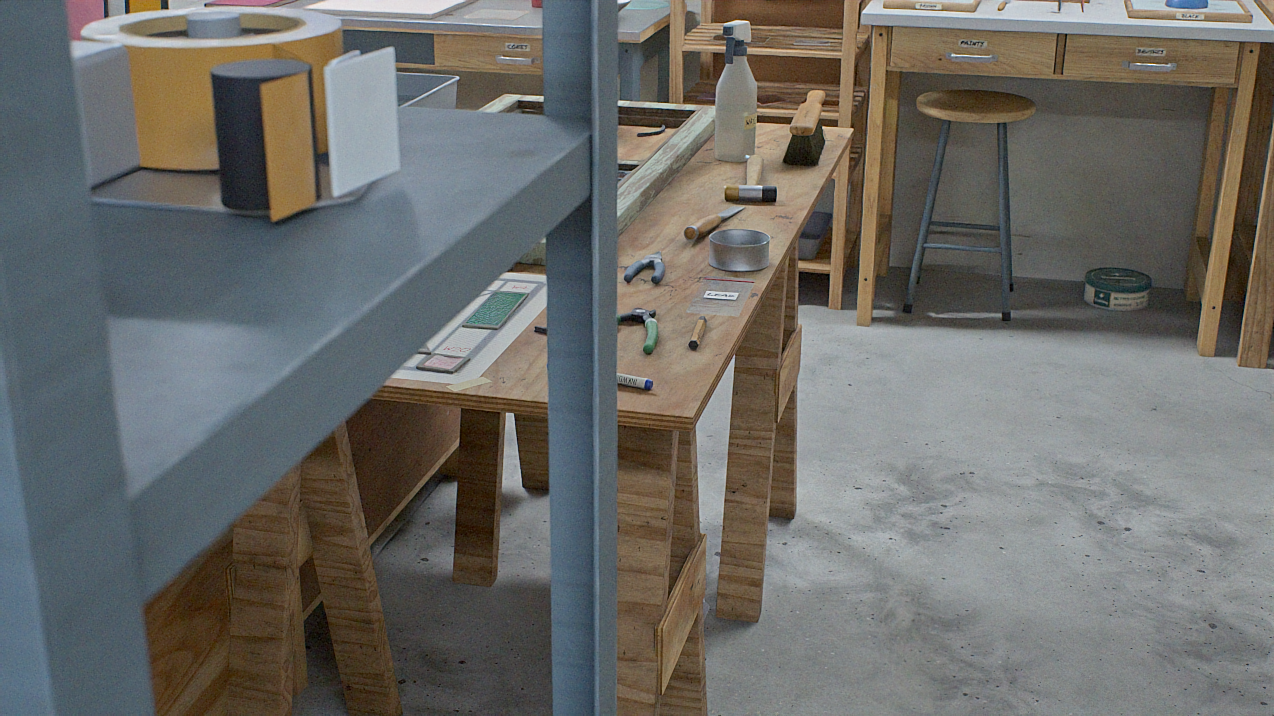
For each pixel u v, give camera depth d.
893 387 3.979
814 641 2.826
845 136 2.982
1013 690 2.680
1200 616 2.917
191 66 0.600
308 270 0.507
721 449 3.614
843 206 4.429
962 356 4.190
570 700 0.848
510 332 1.947
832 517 3.291
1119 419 3.793
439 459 3.218
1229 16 3.931
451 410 3.262
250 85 0.542
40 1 0.297
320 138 0.638
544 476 3.383
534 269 2.190
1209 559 3.126
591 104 0.728
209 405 0.400
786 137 2.971
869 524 3.262
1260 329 4.082
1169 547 3.173
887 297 4.650
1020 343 4.287
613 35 0.707
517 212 0.608
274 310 0.470
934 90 4.718
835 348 4.242
